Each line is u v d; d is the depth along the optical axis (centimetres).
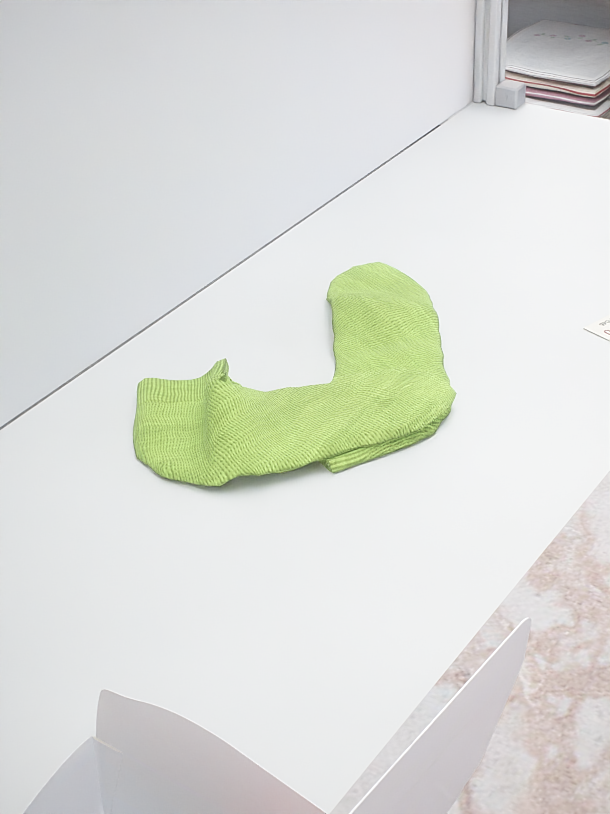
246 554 72.9
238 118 94.5
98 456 80.6
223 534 74.4
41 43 77.4
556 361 87.3
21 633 68.6
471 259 98.7
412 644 67.0
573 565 71.0
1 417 83.1
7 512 76.6
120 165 85.8
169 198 90.7
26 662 66.9
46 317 84.0
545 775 59.9
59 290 84.3
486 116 119.6
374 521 74.8
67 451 81.1
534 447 79.9
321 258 99.5
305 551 73.0
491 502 75.9
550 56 281.6
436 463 78.9
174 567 72.3
